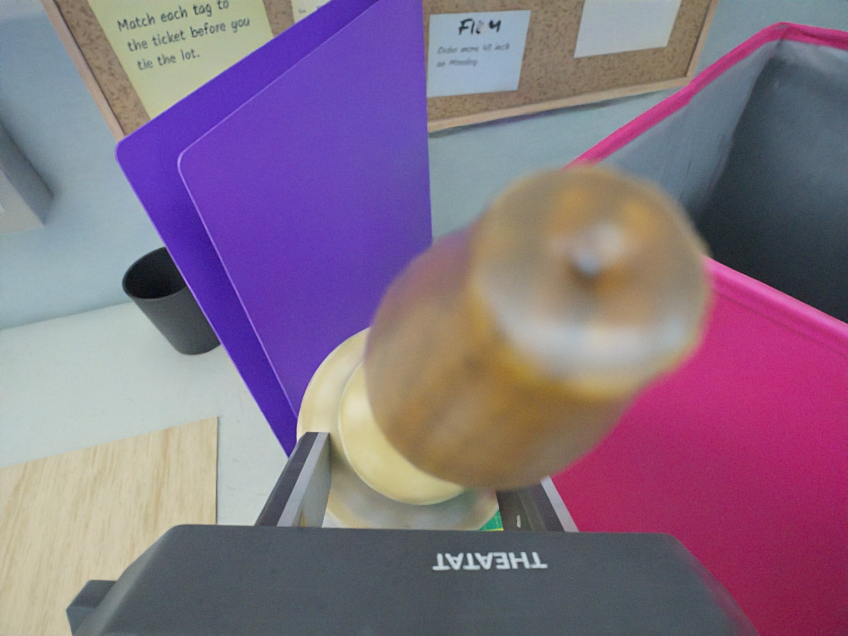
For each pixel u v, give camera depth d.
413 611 0.070
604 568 0.078
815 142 0.340
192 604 0.070
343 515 0.159
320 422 0.160
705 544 0.249
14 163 0.425
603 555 0.081
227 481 0.420
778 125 0.350
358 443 0.121
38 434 0.463
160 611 0.069
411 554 0.080
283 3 0.402
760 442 0.187
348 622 0.068
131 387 0.494
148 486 0.418
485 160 0.576
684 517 0.249
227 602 0.071
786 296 0.151
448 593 0.073
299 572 0.076
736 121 0.365
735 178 0.389
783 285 0.409
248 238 0.218
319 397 0.167
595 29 0.482
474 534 0.085
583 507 0.322
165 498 0.409
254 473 0.423
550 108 0.532
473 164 0.576
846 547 0.184
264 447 0.439
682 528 0.256
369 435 0.120
